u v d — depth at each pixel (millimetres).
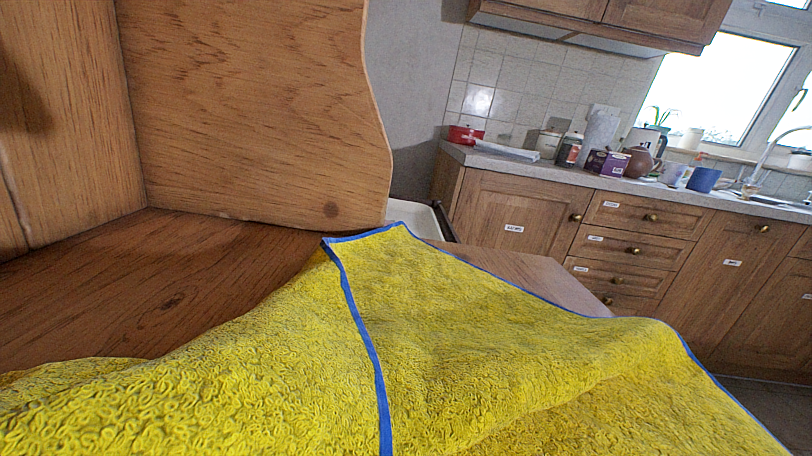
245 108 243
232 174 264
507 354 142
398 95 1493
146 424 63
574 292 261
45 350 128
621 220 1121
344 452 87
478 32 1384
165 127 248
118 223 239
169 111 243
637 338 164
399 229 301
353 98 241
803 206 1497
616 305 1274
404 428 103
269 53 228
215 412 72
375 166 262
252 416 77
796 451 1179
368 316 176
